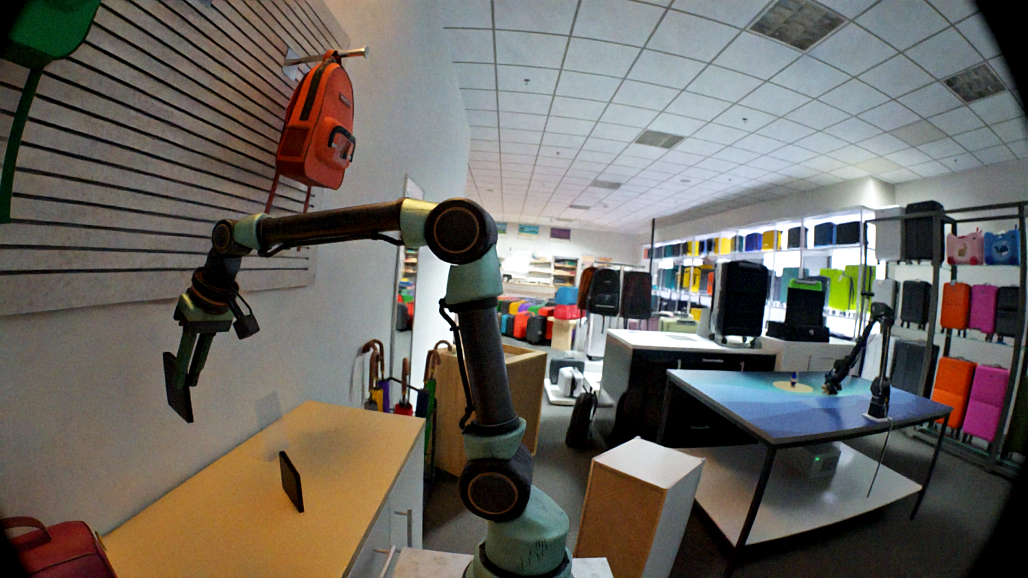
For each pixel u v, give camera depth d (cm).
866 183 407.4
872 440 262.8
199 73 56.4
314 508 67.4
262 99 80.5
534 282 1547.4
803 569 125.8
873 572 102.3
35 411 27.7
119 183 43.2
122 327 49.1
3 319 23.1
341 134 85.7
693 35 241.1
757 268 278.6
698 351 266.1
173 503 53.4
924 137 240.4
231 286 47.0
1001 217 163.5
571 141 544.4
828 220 465.2
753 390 196.2
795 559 135.4
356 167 158.1
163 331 60.4
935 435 233.9
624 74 327.3
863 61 188.0
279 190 96.9
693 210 917.1
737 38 227.8
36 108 22.9
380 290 211.2
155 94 46.6
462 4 244.4
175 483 59.6
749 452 230.2
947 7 84.4
